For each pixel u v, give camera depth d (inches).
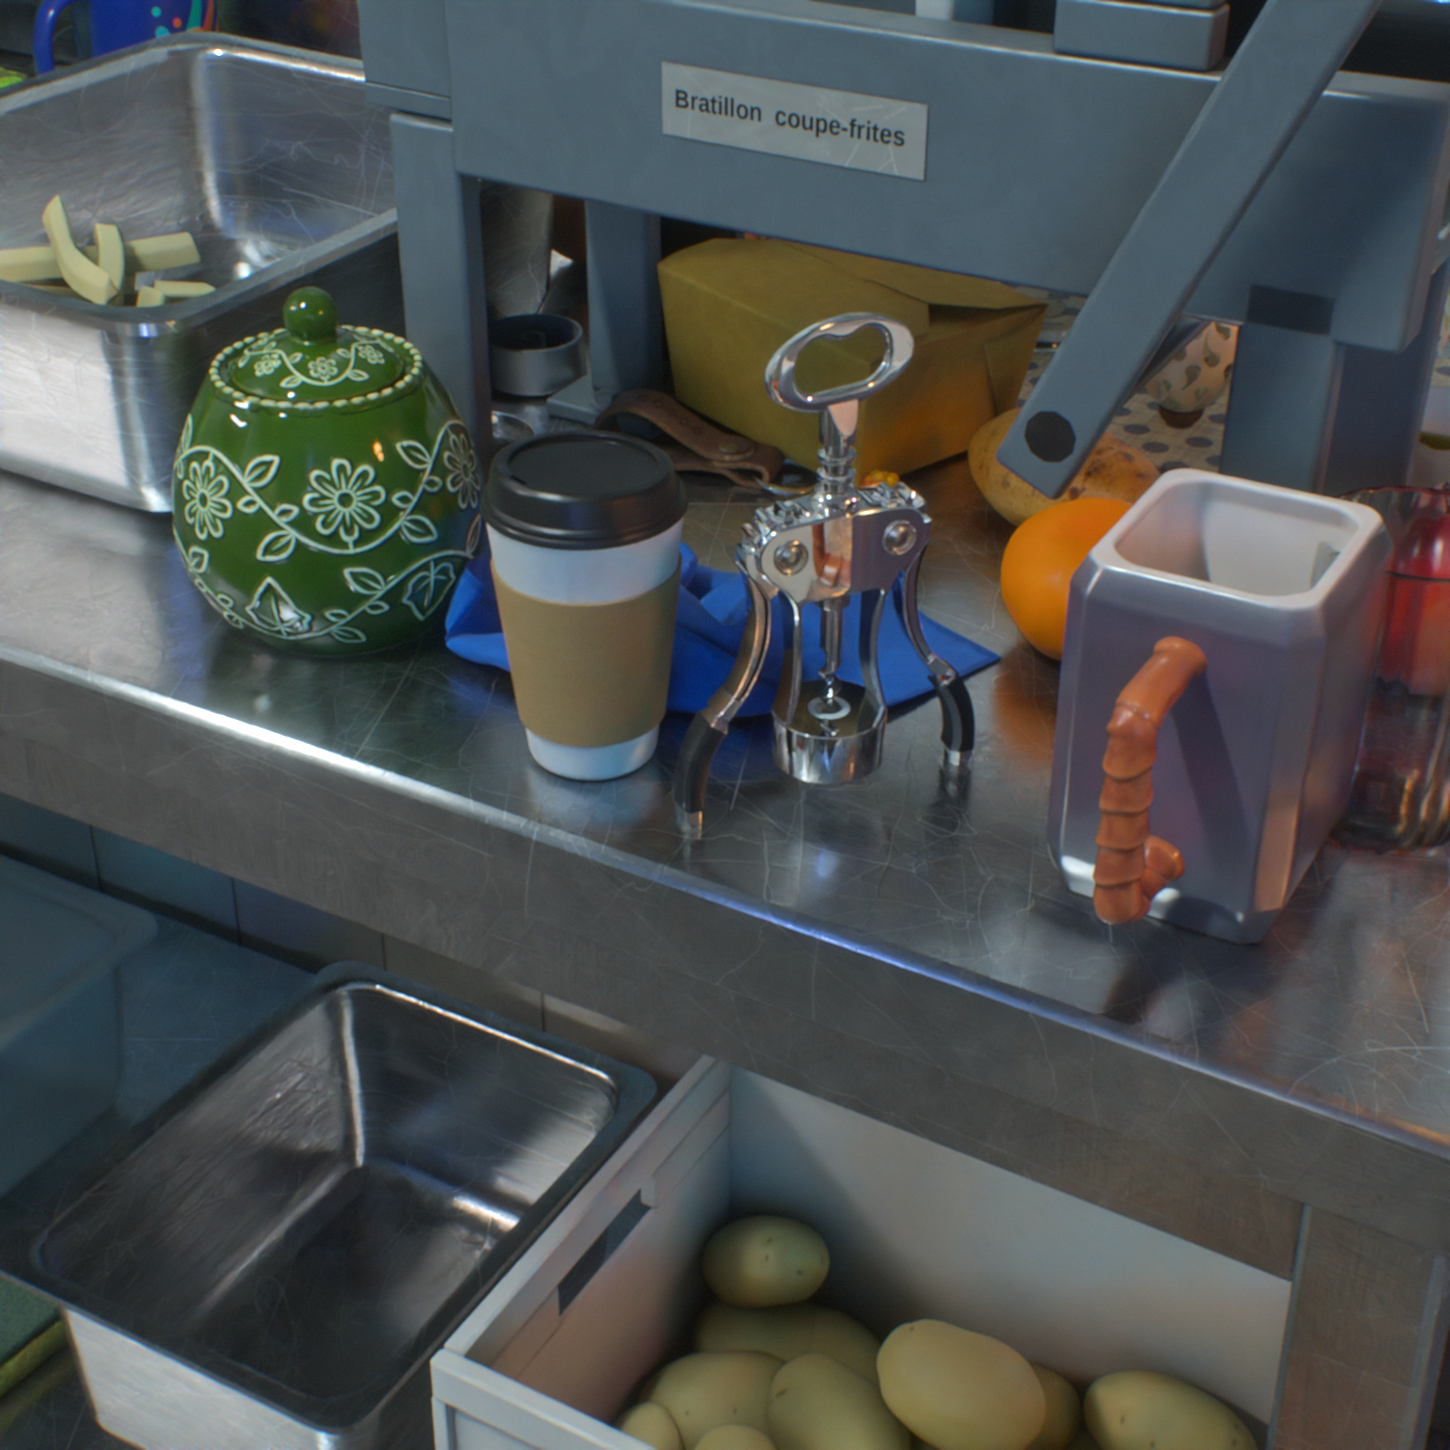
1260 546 27.29
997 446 35.12
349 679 31.93
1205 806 25.73
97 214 44.28
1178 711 25.33
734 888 27.60
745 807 29.14
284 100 45.11
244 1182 58.37
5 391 35.75
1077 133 27.80
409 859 30.19
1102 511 32.03
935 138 28.78
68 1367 56.51
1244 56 24.99
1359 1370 26.53
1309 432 28.01
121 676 31.98
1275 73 24.90
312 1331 57.34
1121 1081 25.61
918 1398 49.22
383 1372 48.51
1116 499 32.47
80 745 32.72
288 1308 58.00
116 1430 53.54
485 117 32.20
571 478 27.86
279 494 30.72
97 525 36.04
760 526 27.17
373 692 31.62
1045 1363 52.68
